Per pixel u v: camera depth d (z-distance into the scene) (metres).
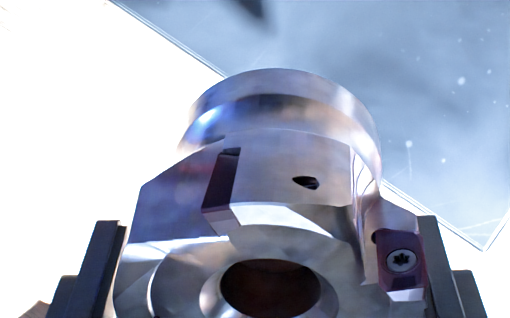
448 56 0.268
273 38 0.280
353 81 0.274
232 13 0.283
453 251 0.410
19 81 0.462
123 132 0.448
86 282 0.164
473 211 0.264
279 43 0.279
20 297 0.454
